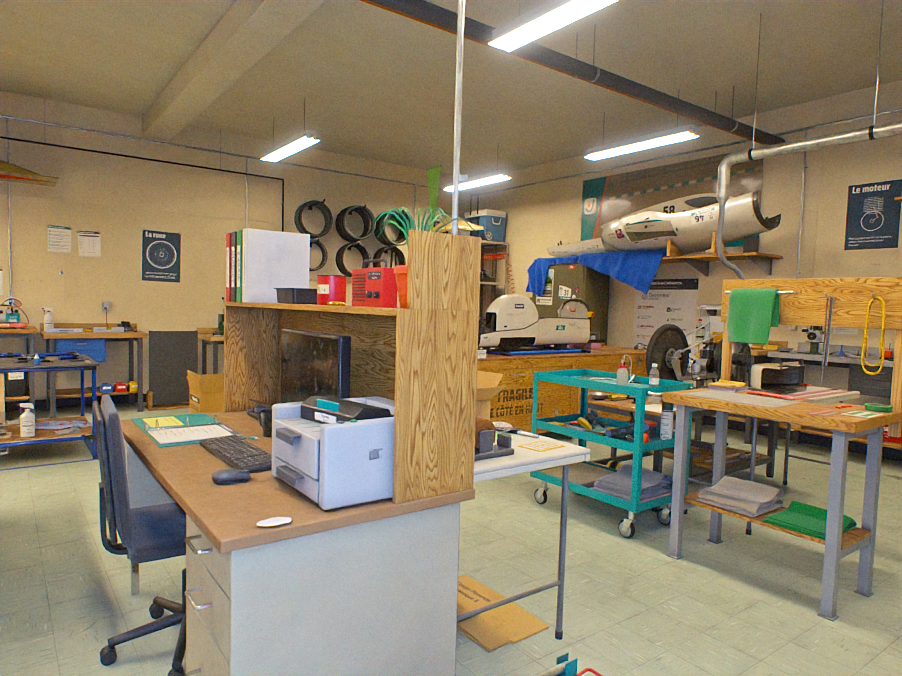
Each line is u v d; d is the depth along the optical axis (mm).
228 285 2631
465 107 6315
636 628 2395
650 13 4200
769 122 6153
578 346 6747
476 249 1655
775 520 2781
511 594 2648
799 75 5218
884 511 3918
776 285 3102
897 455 5311
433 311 1584
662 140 5721
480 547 3152
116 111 6792
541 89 5729
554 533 3376
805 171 5886
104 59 5298
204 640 1520
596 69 4351
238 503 1529
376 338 2111
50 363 4537
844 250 5625
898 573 2978
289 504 1532
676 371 4265
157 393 6773
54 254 6559
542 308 8047
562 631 2302
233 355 2744
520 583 2756
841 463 2463
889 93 5322
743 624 2449
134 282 7037
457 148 1683
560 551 2282
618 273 7014
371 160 8739
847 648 2294
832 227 5703
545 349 6358
